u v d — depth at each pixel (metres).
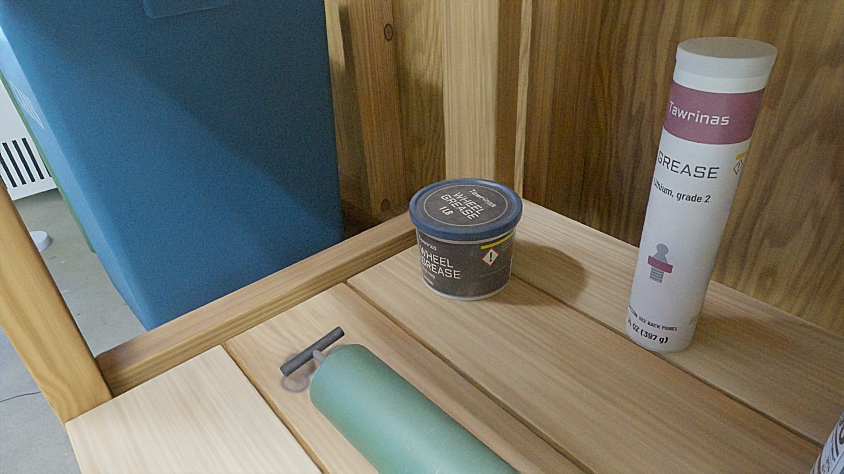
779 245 0.588
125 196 0.703
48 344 0.391
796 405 0.396
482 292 0.511
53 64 0.593
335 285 0.587
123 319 0.908
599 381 0.425
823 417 0.387
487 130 0.632
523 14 0.727
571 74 0.644
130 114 0.667
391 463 0.327
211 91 0.723
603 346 0.457
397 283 0.546
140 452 0.392
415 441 0.323
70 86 0.612
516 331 0.478
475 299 0.515
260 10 0.724
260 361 0.463
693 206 0.374
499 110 0.613
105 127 0.654
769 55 0.321
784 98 0.531
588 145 0.729
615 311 0.493
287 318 0.509
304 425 0.405
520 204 0.501
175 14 0.656
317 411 0.415
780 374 0.421
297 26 0.769
